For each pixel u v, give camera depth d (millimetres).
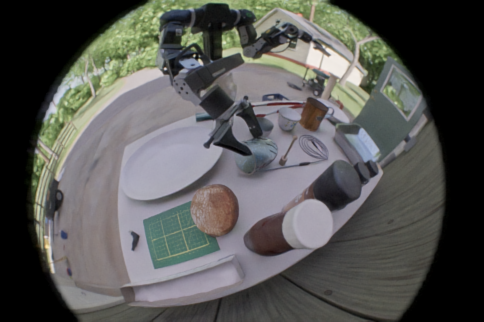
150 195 272
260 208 290
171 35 123
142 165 325
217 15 116
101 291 484
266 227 127
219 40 249
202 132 362
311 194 160
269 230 121
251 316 155
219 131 209
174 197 294
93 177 1133
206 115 404
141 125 1558
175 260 230
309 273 228
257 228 139
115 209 971
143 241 242
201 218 228
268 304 180
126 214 266
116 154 1306
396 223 106
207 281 196
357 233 238
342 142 368
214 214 220
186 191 302
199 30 168
